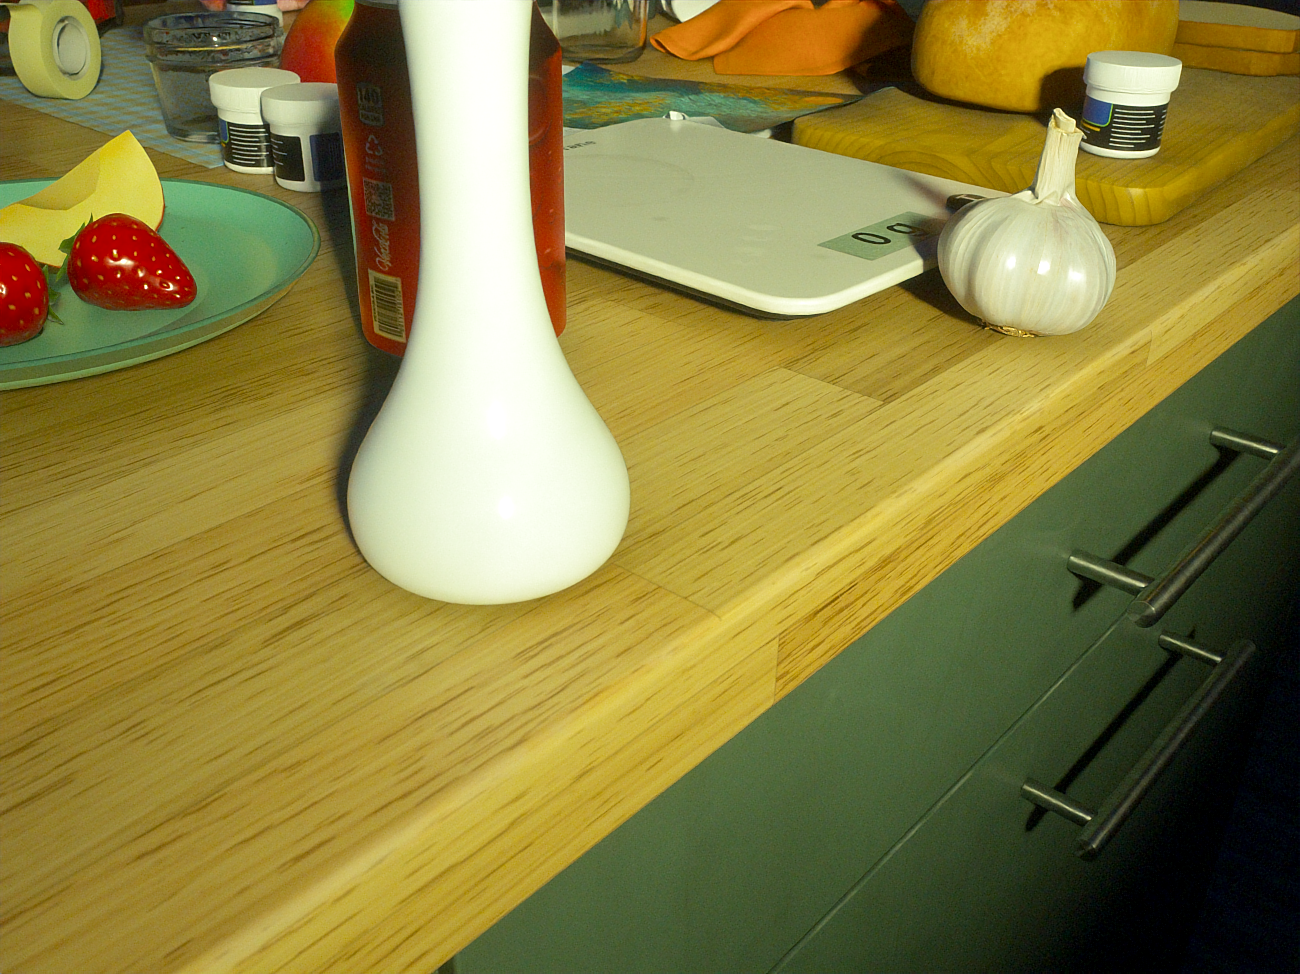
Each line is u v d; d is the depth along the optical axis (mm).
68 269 414
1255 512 561
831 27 837
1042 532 488
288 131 560
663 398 387
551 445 276
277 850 221
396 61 346
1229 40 759
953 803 515
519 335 270
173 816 228
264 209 488
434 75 245
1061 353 423
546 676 265
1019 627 505
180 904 210
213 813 229
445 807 233
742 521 323
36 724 249
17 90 747
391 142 357
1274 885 1435
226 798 232
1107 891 810
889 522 334
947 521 363
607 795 272
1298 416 773
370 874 221
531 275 271
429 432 272
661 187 526
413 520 273
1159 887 953
